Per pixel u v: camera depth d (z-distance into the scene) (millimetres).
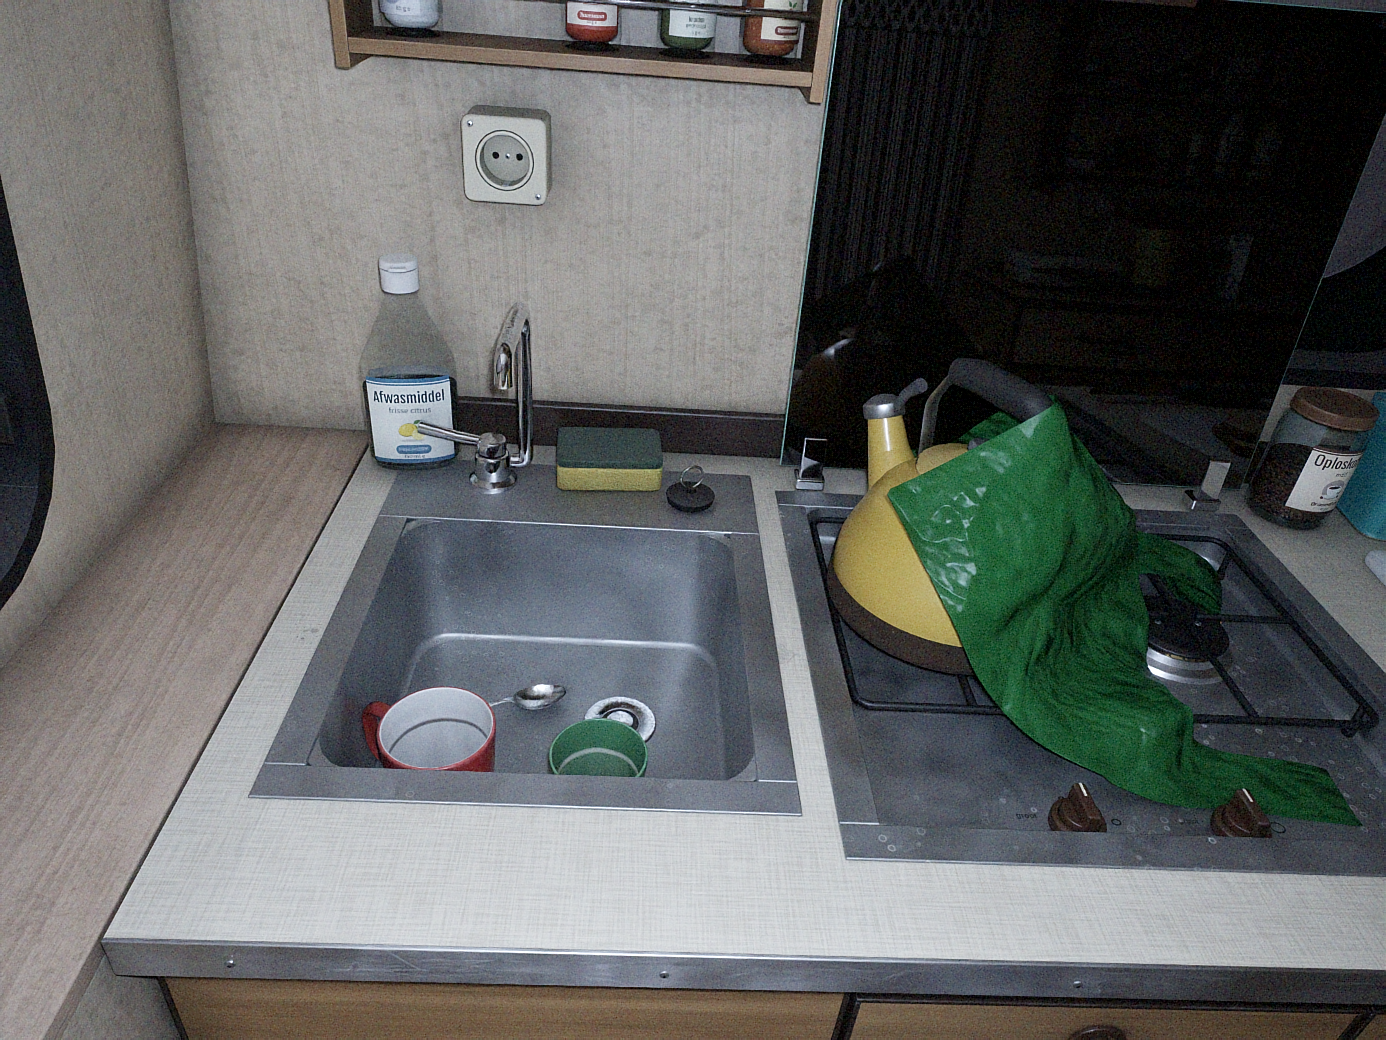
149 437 780
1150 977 498
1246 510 909
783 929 499
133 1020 508
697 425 906
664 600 851
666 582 840
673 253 829
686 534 811
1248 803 608
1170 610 788
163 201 750
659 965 484
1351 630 758
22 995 442
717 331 870
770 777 584
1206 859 555
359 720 683
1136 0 695
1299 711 726
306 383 891
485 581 835
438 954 476
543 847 531
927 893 524
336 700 626
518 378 793
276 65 742
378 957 476
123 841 515
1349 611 780
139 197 712
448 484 842
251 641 655
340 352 875
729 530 813
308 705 607
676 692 826
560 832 540
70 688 606
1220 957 503
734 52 743
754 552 787
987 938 503
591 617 860
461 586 838
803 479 871
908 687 717
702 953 483
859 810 567
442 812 546
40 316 608
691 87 756
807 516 851
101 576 703
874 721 684
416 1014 547
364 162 783
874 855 541
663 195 802
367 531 776
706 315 861
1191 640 756
